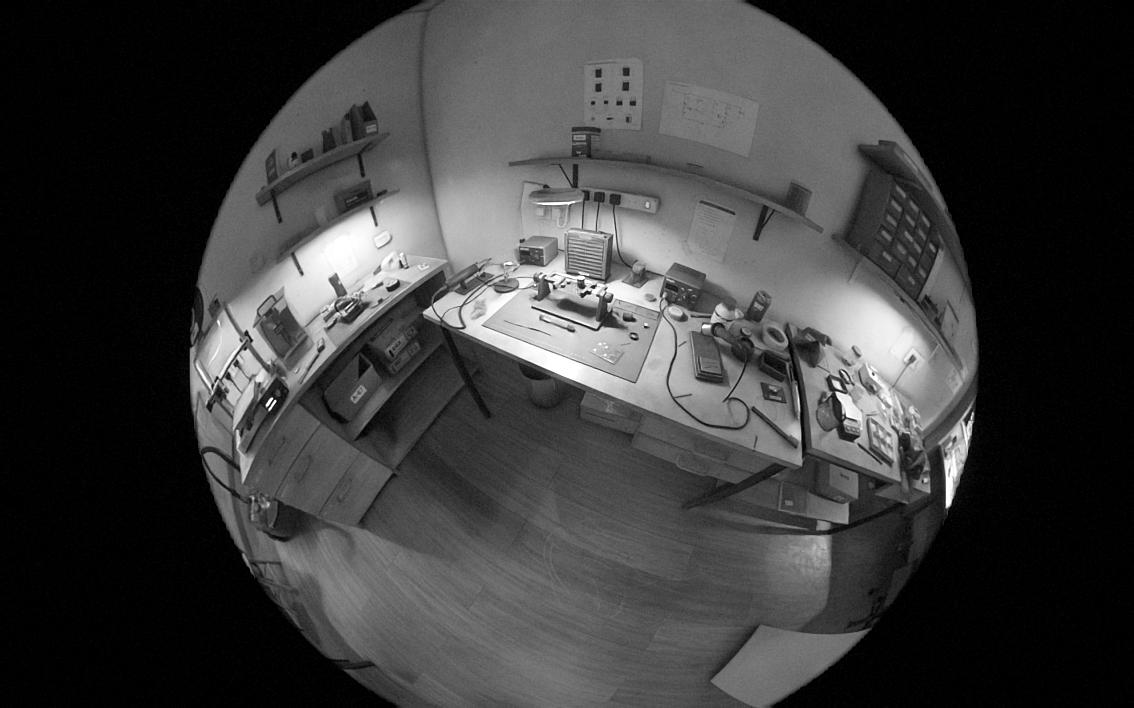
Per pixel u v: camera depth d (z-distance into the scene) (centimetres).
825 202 38.1
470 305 72.6
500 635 51.1
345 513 60.1
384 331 91.2
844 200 32.8
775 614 45.2
